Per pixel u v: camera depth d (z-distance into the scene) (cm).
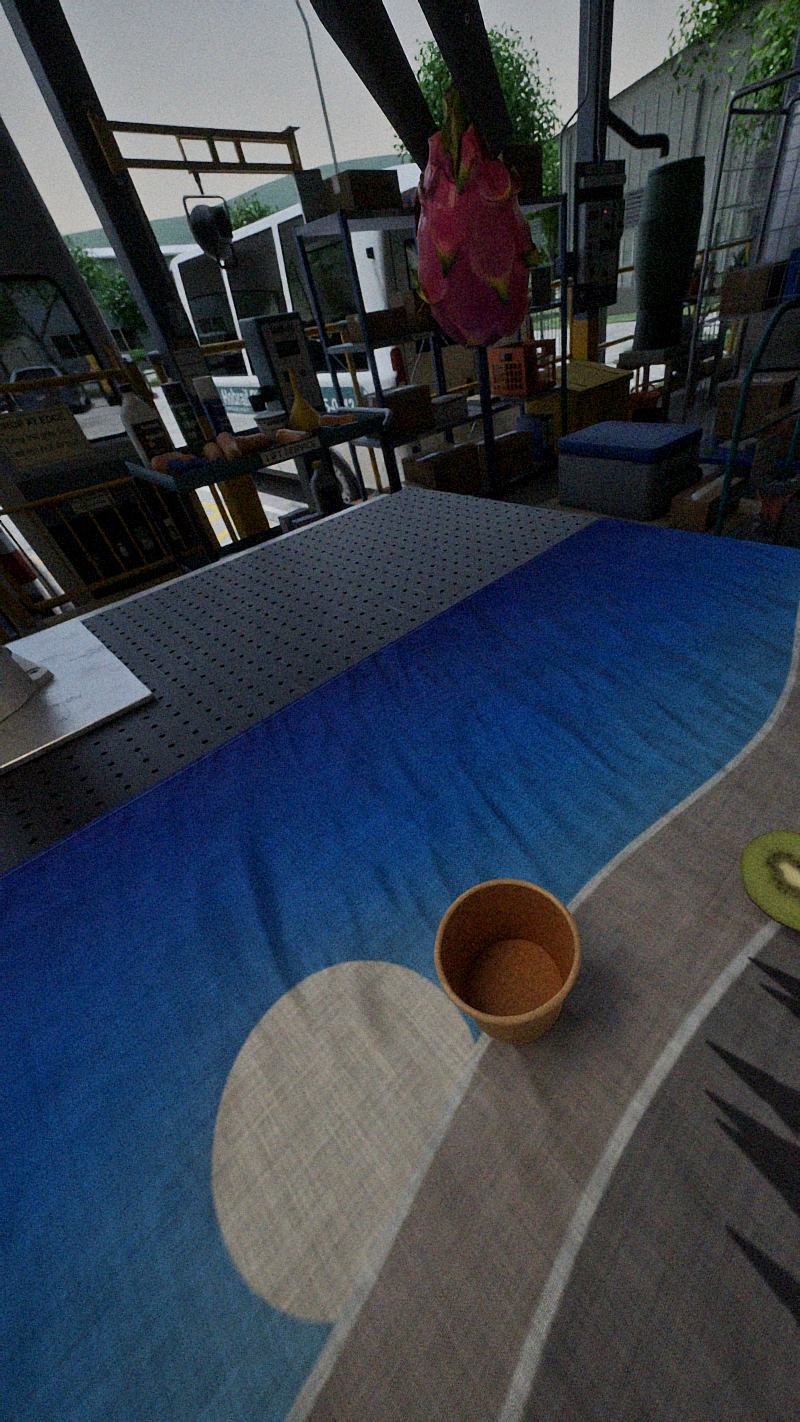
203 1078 27.9
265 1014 30.0
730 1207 21.8
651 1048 26.3
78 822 44.5
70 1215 24.6
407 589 71.7
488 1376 19.5
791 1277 20.4
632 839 35.9
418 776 43.3
